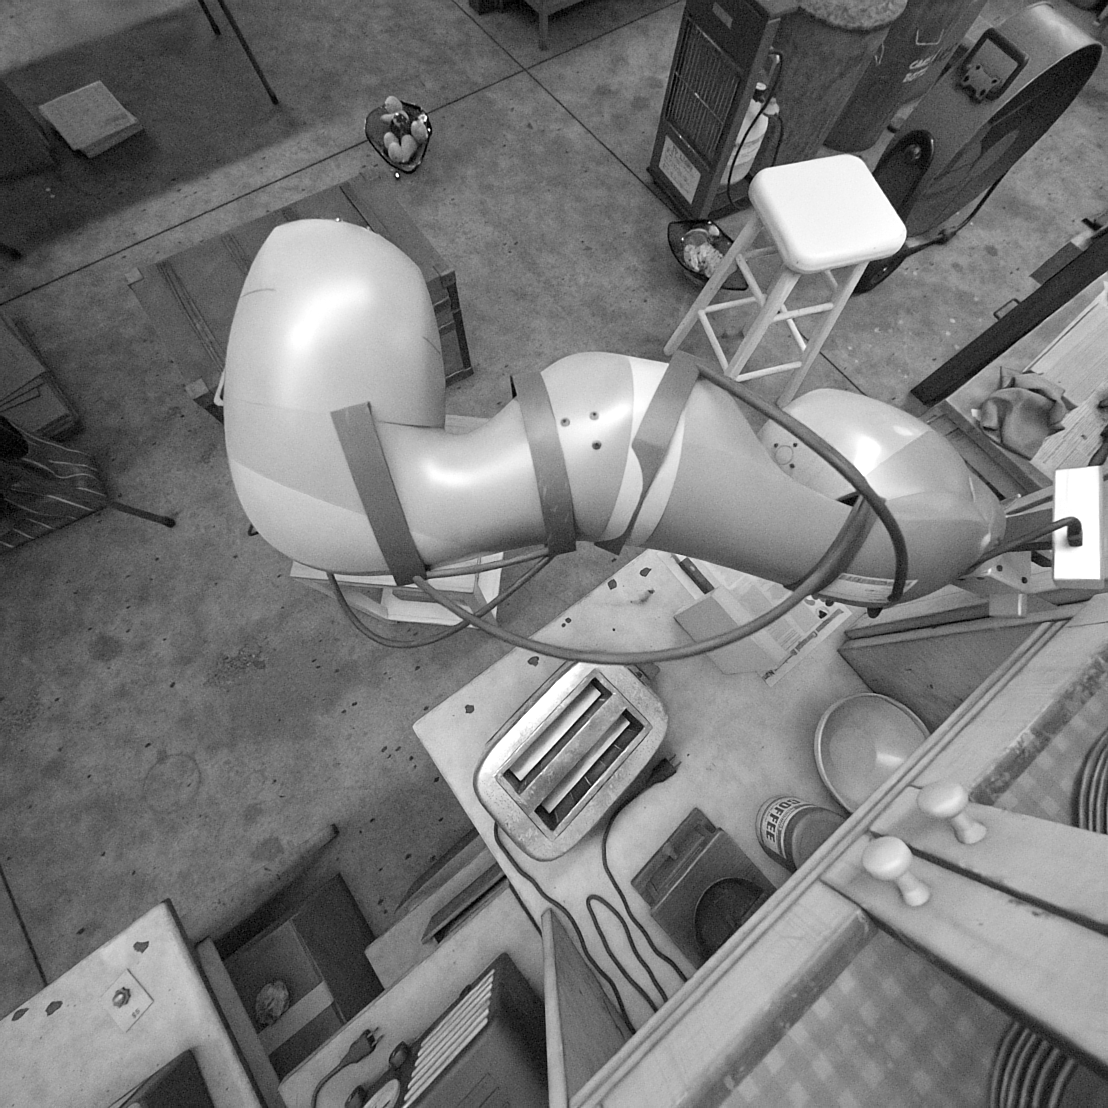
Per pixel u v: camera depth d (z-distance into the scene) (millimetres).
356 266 266
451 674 1619
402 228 1510
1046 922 241
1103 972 210
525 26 2612
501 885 1088
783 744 795
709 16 1671
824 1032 334
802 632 850
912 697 748
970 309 2162
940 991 344
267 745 1534
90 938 1371
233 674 1592
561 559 1750
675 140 2053
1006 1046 320
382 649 1633
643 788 757
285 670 1602
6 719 1526
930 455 324
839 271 2197
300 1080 713
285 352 258
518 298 2082
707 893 620
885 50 2045
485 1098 572
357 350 266
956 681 652
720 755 786
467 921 783
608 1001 672
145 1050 716
